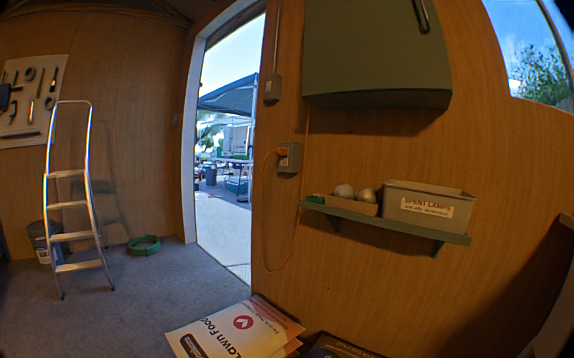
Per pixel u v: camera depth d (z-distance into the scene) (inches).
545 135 6.35
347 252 24.89
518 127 9.20
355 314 23.98
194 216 69.20
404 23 11.69
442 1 11.23
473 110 13.00
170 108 65.55
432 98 13.44
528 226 8.63
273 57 29.63
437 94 12.22
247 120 345.98
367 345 22.24
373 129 21.45
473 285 13.11
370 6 13.33
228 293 44.03
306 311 30.33
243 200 135.25
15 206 21.22
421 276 17.97
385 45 13.54
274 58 29.58
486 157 12.65
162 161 67.12
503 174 11.27
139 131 58.12
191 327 21.06
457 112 14.39
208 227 86.27
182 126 60.66
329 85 18.10
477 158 13.44
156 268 48.57
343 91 17.24
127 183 57.47
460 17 10.53
